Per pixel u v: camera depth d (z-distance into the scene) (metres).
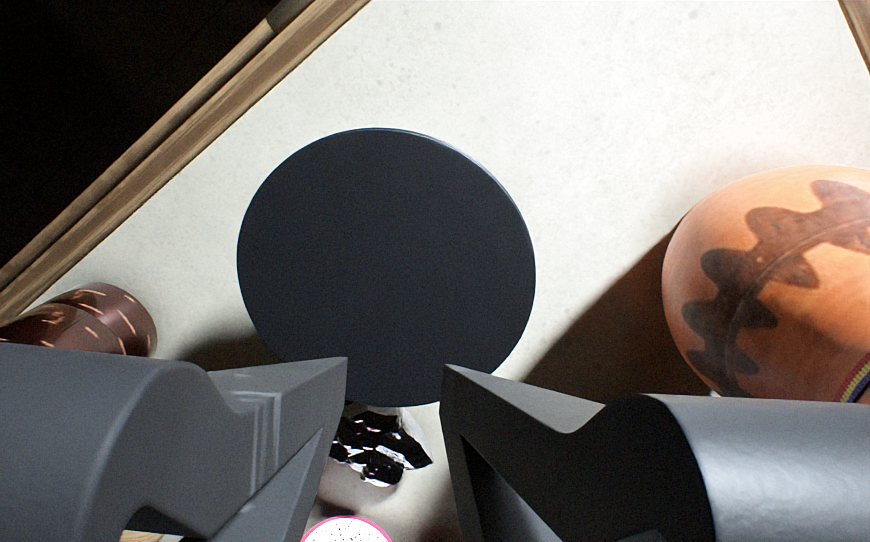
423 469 0.472
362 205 0.294
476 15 0.327
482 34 0.331
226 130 0.367
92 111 1.122
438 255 0.302
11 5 1.053
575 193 0.366
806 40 0.320
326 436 0.090
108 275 0.419
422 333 0.323
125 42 1.063
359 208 0.295
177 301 0.423
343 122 0.359
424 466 0.432
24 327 0.346
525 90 0.342
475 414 0.081
